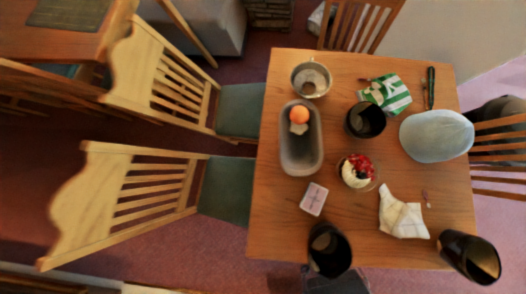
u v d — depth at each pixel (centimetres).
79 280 98.3
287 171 34.6
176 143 117.2
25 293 86.4
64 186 28.7
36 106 125.7
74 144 118.1
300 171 34.5
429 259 34.9
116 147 36.0
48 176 113.1
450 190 38.0
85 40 49.1
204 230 104.6
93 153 32.1
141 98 41.0
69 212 29.3
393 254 35.3
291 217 37.3
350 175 32.4
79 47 48.5
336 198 38.1
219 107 74.4
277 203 38.0
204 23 89.4
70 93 66.1
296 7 142.7
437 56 99.4
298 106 34.9
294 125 38.8
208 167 68.6
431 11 77.2
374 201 37.8
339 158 40.0
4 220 106.5
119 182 37.6
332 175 39.2
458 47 88.7
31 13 52.0
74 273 99.1
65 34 49.8
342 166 34.7
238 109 72.4
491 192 47.9
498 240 100.6
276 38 135.5
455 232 32.2
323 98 43.4
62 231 28.6
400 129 41.0
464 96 122.7
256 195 38.4
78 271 99.5
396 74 44.8
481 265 29.9
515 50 78.0
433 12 77.3
